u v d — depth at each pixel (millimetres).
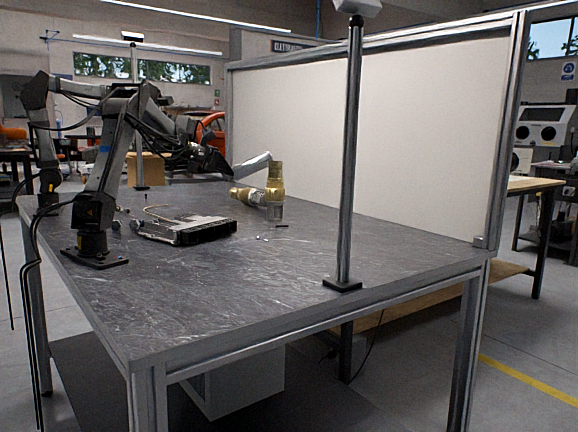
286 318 775
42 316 1874
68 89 1438
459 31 1177
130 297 822
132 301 805
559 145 6745
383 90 1445
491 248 1176
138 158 1990
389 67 1414
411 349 2419
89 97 1456
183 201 1751
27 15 11909
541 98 7520
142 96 1118
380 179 1500
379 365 2253
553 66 7318
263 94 2007
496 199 1149
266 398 1593
